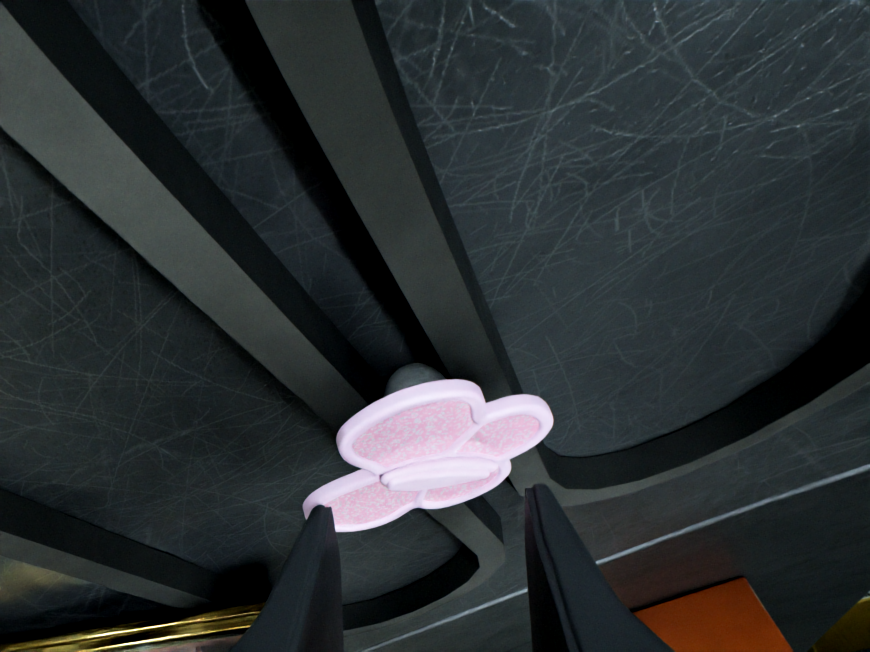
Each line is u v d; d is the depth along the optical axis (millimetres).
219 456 170
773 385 200
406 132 97
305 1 78
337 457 183
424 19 93
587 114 111
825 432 243
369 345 146
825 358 190
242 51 90
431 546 253
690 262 148
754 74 116
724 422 209
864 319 179
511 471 191
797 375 196
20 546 166
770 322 175
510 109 107
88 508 177
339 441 132
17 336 122
